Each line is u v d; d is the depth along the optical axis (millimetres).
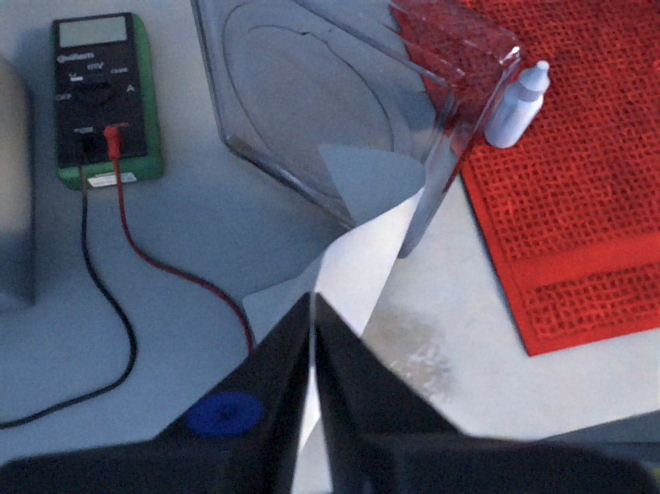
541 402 370
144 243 402
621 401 373
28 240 386
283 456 86
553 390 373
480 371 376
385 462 56
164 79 467
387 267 258
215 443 60
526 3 524
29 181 407
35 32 480
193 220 412
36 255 394
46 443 342
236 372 87
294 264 402
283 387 82
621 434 1230
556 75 489
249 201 422
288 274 398
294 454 100
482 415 364
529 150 454
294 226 415
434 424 73
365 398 79
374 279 243
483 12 516
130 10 497
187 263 398
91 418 350
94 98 404
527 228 422
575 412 368
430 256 411
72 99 410
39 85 457
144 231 406
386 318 388
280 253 405
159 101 457
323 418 106
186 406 356
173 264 397
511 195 434
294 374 92
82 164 376
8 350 365
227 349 373
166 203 417
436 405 365
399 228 219
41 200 412
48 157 428
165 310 382
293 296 146
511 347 385
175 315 381
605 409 370
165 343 372
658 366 385
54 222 405
